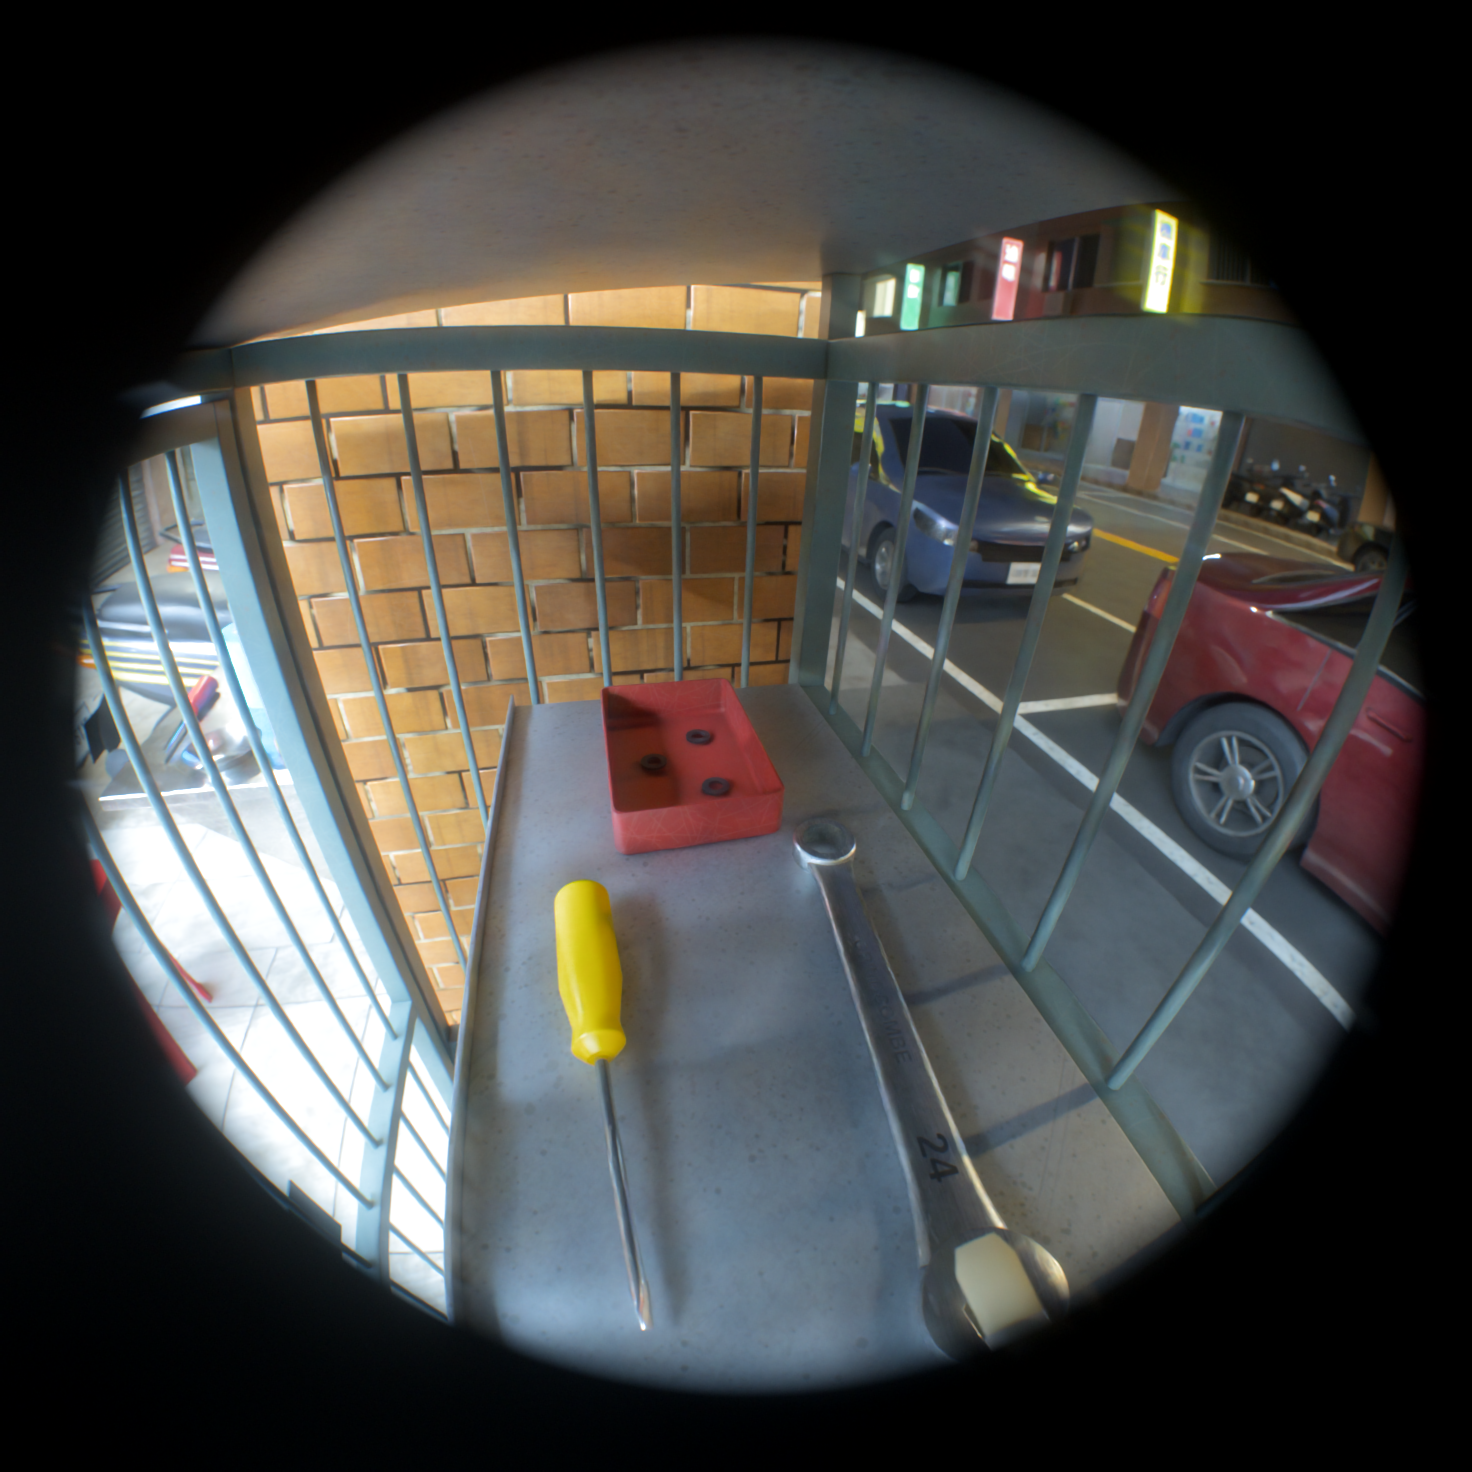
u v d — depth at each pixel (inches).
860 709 122.63
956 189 8.19
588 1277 6.95
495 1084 9.30
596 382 20.36
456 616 23.04
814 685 23.45
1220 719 86.38
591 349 15.90
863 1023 10.38
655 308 19.65
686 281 16.75
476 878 29.50
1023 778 103.00
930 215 9.91
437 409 19.39
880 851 14.89
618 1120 8.97
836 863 13.78
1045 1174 8.30
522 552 22.55
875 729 115.68
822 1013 10.89
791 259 14.21
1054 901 11.07
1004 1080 9.74
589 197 7.85
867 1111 9.28
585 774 17.19
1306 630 72.20
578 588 23.82
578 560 23.27
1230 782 86.09
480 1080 9.33
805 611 21.76
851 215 9.94
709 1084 9.60
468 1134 8.53
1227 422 6.85
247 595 15.40
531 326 15.22
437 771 26.07
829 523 20.32
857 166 7.20
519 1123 8.78
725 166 7.04
